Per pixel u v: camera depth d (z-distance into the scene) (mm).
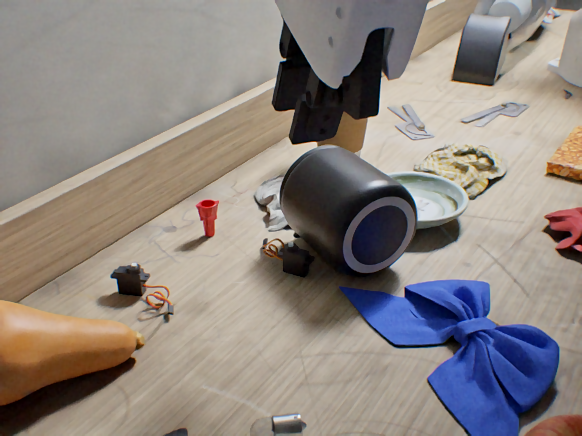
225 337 481
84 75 536
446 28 1141
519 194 664
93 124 558
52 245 532
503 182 687
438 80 964
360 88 352
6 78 478
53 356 411
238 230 609
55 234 531
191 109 659
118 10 547
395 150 757
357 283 537
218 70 678
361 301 513
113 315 504
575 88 931
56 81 515
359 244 512
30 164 515
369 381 442
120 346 440
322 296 522
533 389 419
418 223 576
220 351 468
